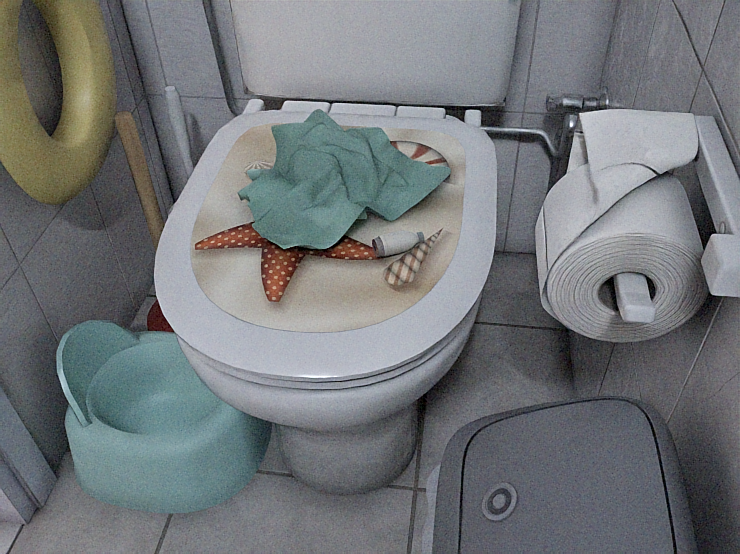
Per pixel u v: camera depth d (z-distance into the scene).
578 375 1.075
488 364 1.150
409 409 0.890
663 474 0.486
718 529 0.503
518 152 1.196
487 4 0.903
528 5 1.025
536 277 1.297
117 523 0.963
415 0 0.910
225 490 0.978
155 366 1.063
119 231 1.162
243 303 0.659
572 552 0.463
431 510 0.966
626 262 0.519
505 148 1.193
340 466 0.924
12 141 0.778
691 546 0.457
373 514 0.964
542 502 0.498
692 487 0.560
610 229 0.509
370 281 0.676
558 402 0.566
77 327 0.962
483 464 0.556
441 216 0.745
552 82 1.101
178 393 1.086
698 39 0.629
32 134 0.808
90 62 0.928
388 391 0.644
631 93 0.870
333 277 0.681
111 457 0.922
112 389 1.037
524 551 0.482
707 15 0.610
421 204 0.761
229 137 0.871
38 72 0.911
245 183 0.797
